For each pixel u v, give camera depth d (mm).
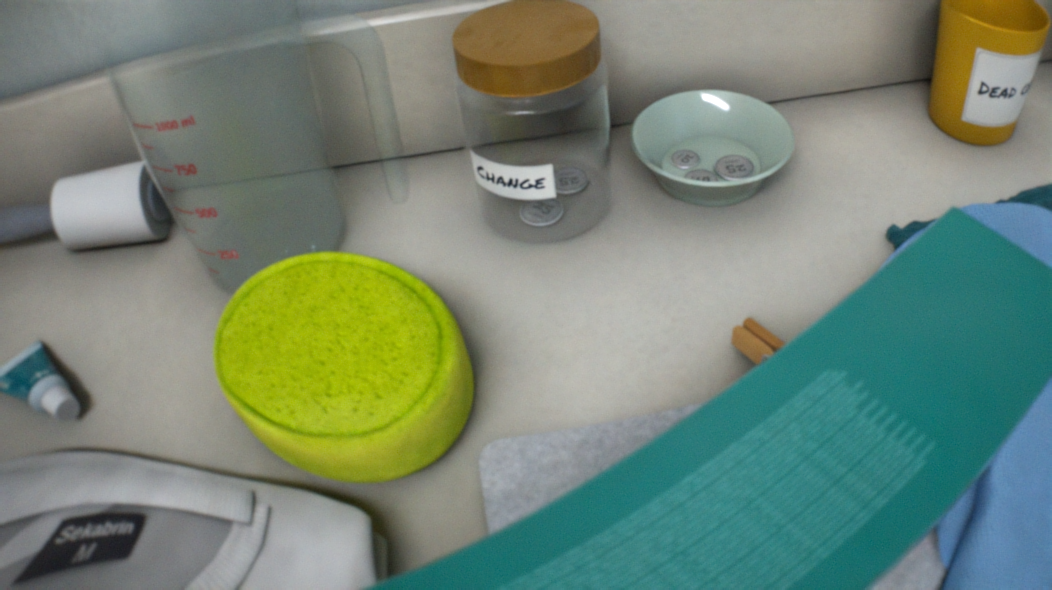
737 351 316
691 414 121
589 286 354
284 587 175
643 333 327
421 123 436
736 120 444
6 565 175
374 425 240
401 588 89
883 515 99
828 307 334
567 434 277
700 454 114
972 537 199
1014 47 387
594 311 340
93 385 268
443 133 444
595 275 360
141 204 349
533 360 315
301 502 215
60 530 180
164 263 360
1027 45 386
